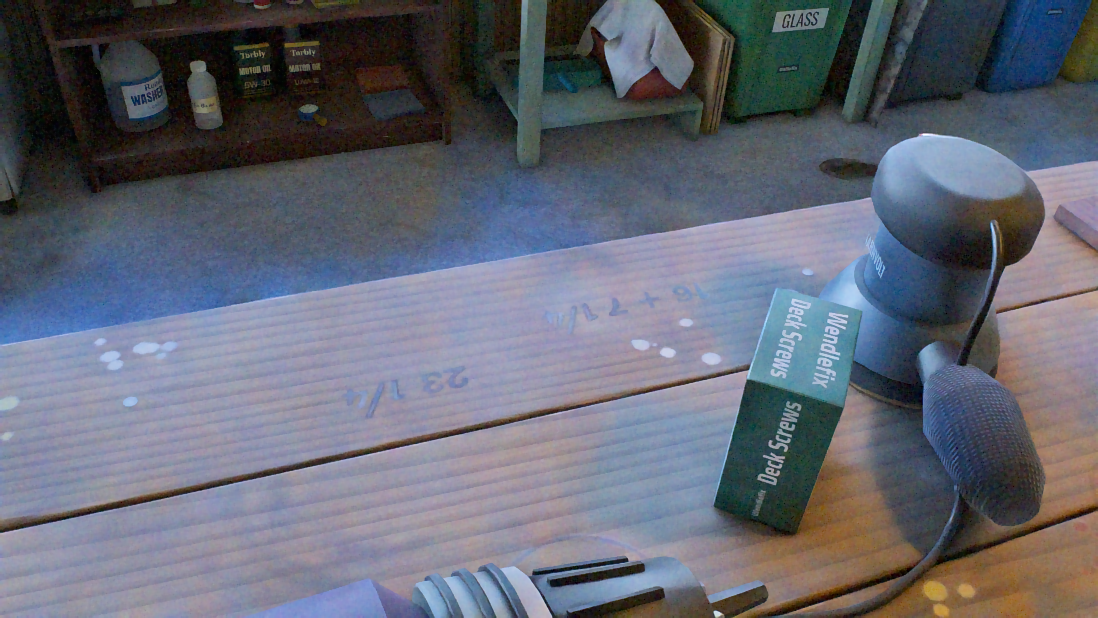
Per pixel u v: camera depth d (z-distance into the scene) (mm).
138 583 424
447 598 179
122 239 2123
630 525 465
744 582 441
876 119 2710
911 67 2717
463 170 2425
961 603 437
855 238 676
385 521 460
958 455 456
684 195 2381
